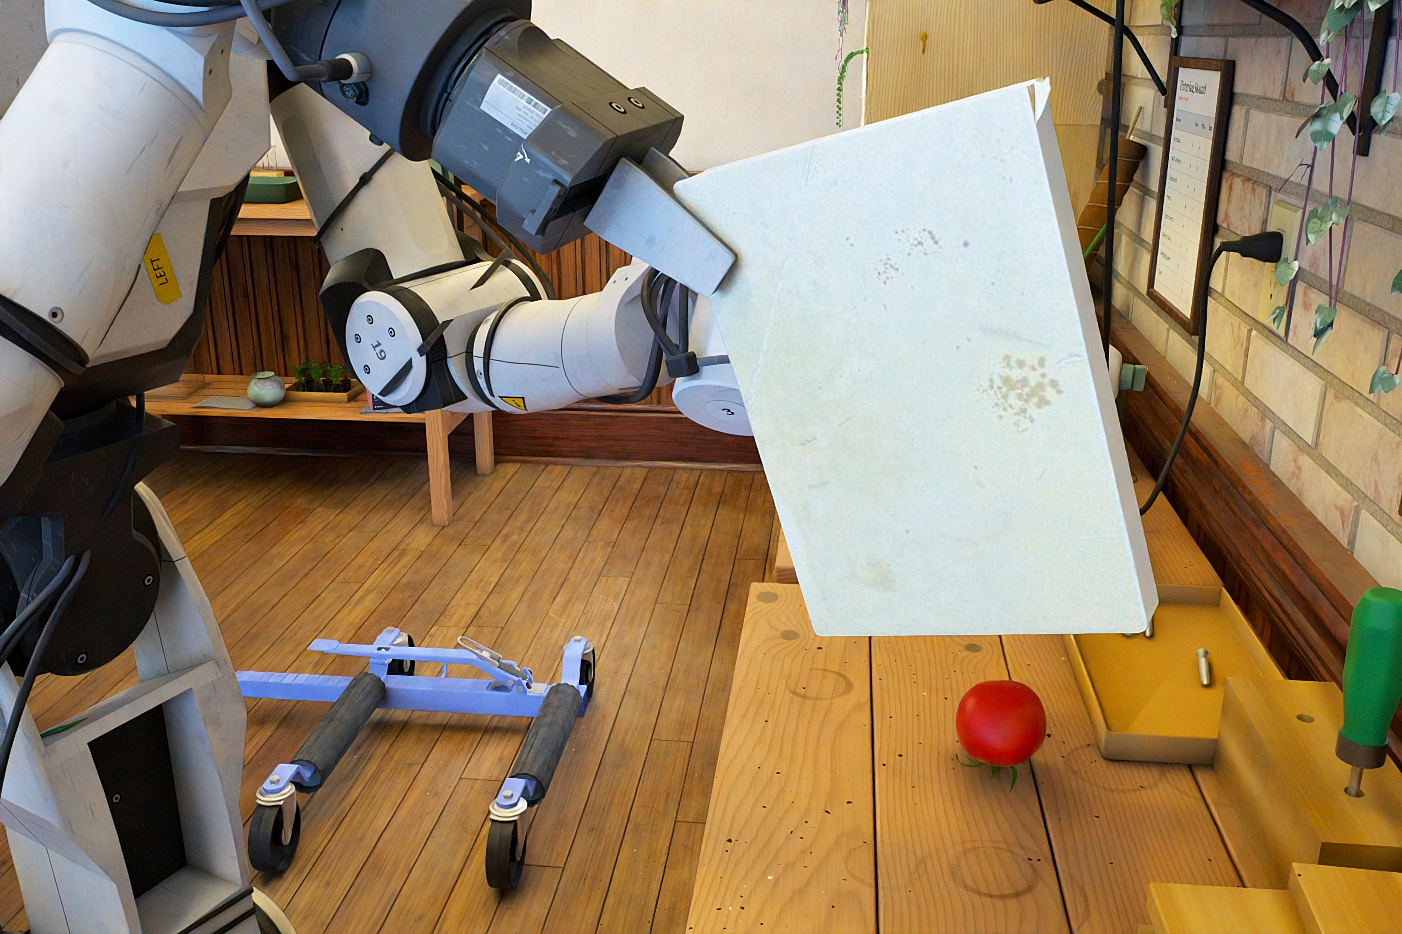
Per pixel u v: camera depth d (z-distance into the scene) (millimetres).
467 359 855
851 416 523
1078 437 476
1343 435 1025
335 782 2373
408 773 2401
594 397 830
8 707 777
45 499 768
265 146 782
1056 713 969
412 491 3881
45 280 461
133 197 488
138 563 850
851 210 487
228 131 753
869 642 1088
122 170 483
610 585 3216
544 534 3545
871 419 519
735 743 929
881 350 504
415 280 869
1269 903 657
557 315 805
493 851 2015
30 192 462
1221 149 1373
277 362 4147
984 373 485
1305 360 1123
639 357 780
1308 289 1113
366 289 849
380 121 521
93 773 814
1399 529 924
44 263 461
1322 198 1097
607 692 2694
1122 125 1915
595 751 2473
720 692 2692
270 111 887
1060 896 764
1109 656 1050
